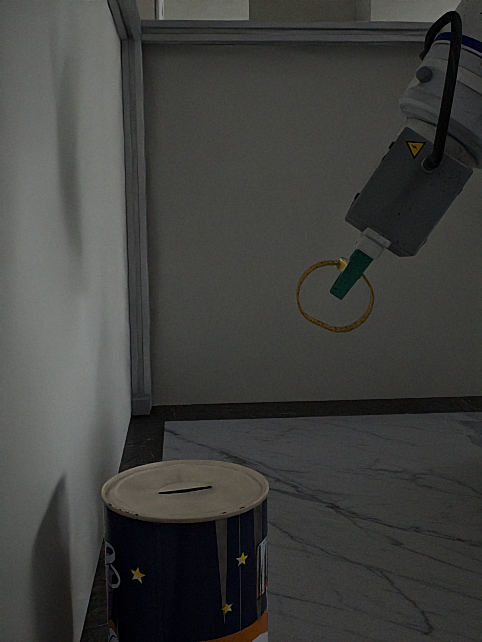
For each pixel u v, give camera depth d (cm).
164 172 123.1
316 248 126.6
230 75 121.8
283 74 122.4
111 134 97.0
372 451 103.0
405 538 76.2
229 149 123.3
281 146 123.9
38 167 45.8
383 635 59.2
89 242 70.9
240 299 126.8
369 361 130.0
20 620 38.2
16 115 39.8
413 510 83.2
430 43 63.7
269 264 126.4
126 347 115.3
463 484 90.7
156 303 125.9
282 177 124.6
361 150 125.0
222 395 128.8
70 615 54.5
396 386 131.0
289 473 94.9
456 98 58.8
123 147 118.1
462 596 64.9
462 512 82.5
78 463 60.3
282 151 124.0
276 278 126.8
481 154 60.8
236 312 127.1
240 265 126.1
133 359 123.8
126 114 118.5
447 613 62.3
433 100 59.5
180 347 127.2
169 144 122.5
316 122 123.8
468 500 85.8
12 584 36.6
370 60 123.1
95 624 61.4
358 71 123.2
